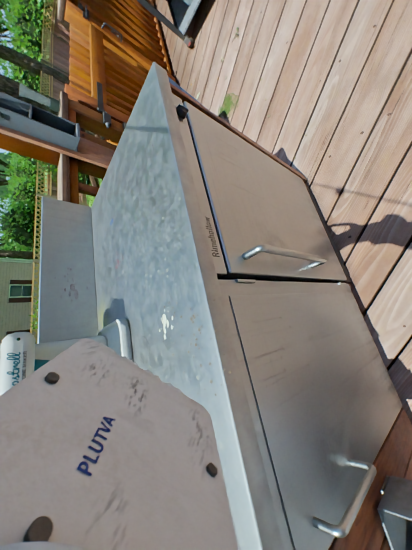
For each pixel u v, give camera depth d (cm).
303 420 40.7
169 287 44.1
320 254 80.5
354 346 67.7
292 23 123.7
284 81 126.0
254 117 141.8
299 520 32.0
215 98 172.7
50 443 5.6
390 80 88.7
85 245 91.6
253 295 45.9
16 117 90.4
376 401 62.5
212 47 178.4
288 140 122.4
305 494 34.5
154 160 51.9
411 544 45.3
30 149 104.3
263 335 43.0
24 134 96.8
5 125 92.3
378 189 90.2
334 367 55.2
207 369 34.3
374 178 91.4
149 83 56.1
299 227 77.8
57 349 59.3
